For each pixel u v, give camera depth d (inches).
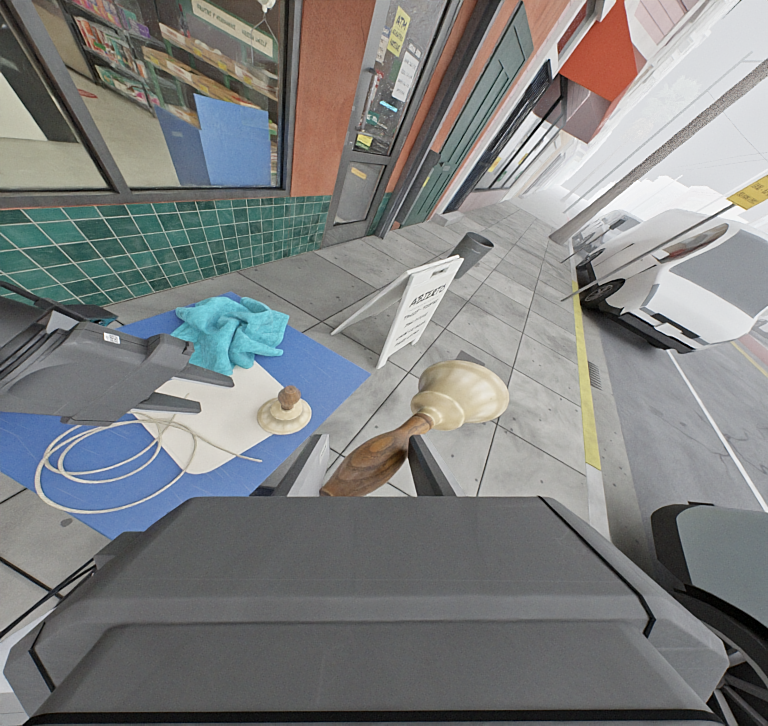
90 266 44.06
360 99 58.52
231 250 64.90
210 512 2.01
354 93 55.87
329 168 67.81
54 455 10.17
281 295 72.39
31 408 6.08
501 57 85.83
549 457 69.26
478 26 64.08
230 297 18.87
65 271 41.93
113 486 10.21
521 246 226.19
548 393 89.41
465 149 124.19
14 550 28.95
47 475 9.76
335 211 85.57
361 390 61.01
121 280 50.02
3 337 4.86
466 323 100.54
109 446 10.96
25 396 5.82
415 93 70.53
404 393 65.31
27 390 5.74
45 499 9.29
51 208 35.03
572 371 106.74
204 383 8.73
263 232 68.28
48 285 41.69
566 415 84.77
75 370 6.01
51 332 6.56
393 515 1.99
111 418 7.29
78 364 5.95
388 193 102.55
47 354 5.58
